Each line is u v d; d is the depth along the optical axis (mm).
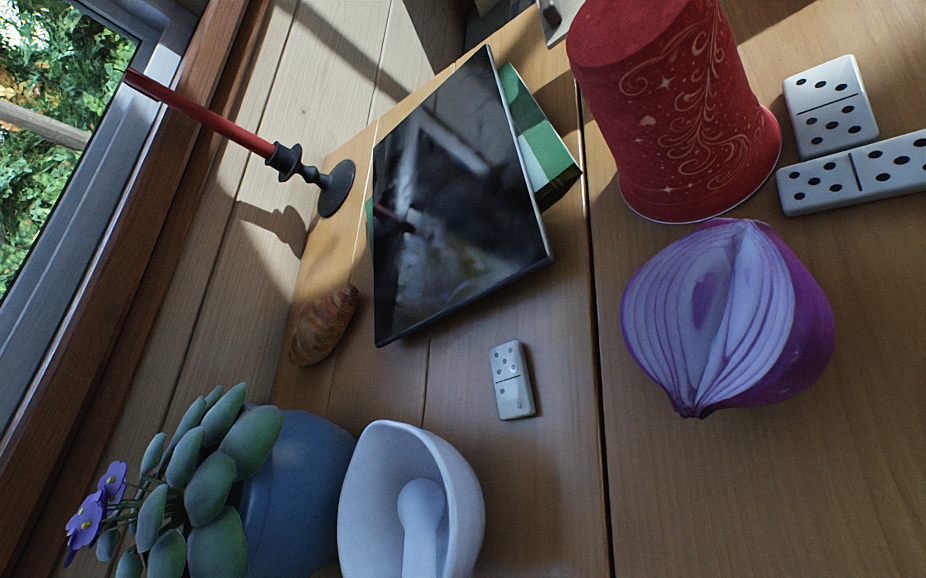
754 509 158
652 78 141
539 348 247
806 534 147
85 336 335
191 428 264
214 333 445
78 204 472
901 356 146
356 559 228
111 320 349
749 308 139
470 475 213
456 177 325
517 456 233
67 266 425
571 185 270
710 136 165
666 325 156
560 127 294
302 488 260
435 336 313
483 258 274
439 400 289
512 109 317
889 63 176
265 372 479
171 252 415
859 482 143
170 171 408
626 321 159
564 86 305
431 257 313
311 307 396
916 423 139
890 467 140
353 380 369
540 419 231
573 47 155
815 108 181
